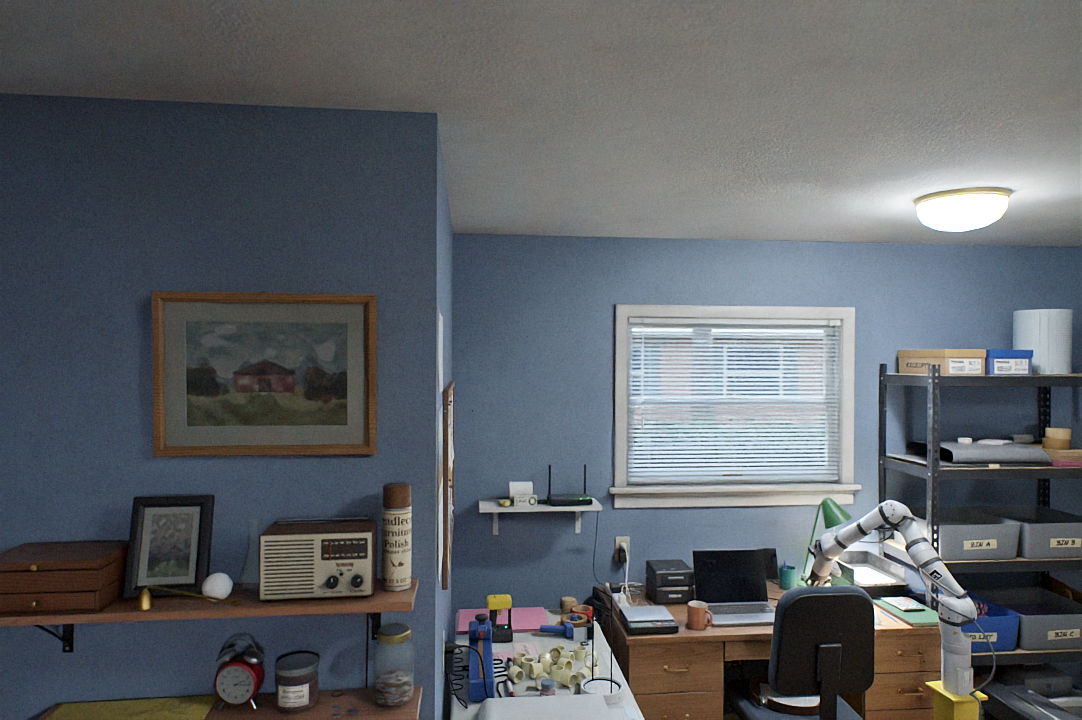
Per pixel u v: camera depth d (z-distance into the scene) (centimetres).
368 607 152.8
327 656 170.6
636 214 292.0
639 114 172.4
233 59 142.1
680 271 350.4
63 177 163.2
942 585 262.0
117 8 121.8
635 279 348.0
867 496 362.1
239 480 168.0
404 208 171.5
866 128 182.4
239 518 168.1
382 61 142.4
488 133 187.6
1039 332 338.2
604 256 346.2
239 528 168.1
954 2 118.3
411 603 153.8
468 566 340.5
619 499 346.8
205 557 159.4
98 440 164.6
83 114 163.5
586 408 346.0
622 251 347.1
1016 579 371.3
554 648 259.7
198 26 128.1
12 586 146.2
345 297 167.2
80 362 164.0
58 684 164.2
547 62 142.4
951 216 250.7
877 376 362.0
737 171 224.4
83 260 163.8
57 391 163.5
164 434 164.3
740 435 355.0
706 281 351.8
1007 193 247.1
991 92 157.9
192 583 158.1
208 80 153.0
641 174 228.5
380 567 171.7
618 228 323.7
